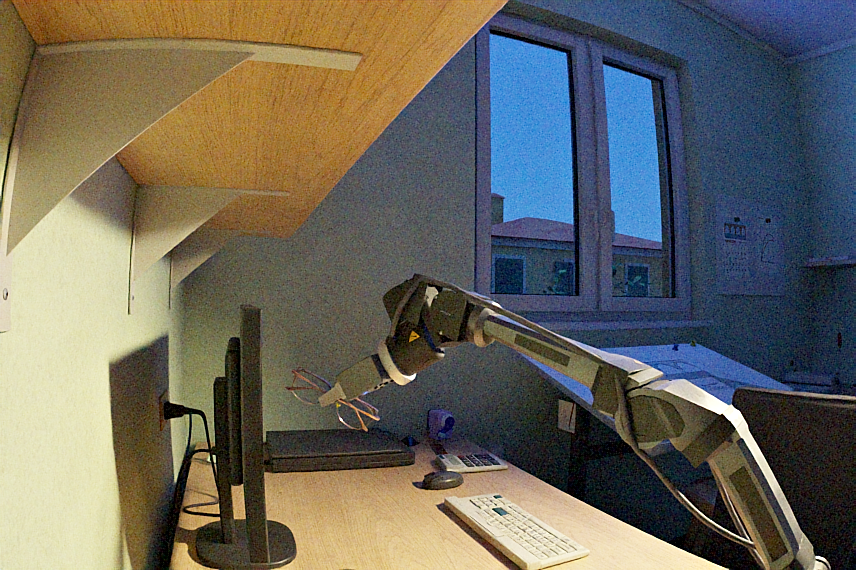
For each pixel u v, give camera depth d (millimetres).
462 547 875
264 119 469
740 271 2338
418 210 1772
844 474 731
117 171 588
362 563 801
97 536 438
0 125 232
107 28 264
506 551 828
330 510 1033
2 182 251
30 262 318
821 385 2133
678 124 2337
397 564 803
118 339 639
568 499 1107
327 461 1297
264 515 590
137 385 766
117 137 292
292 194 819
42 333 347
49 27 240
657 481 2115
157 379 980
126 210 663
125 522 582
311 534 905
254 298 1574
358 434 1508
